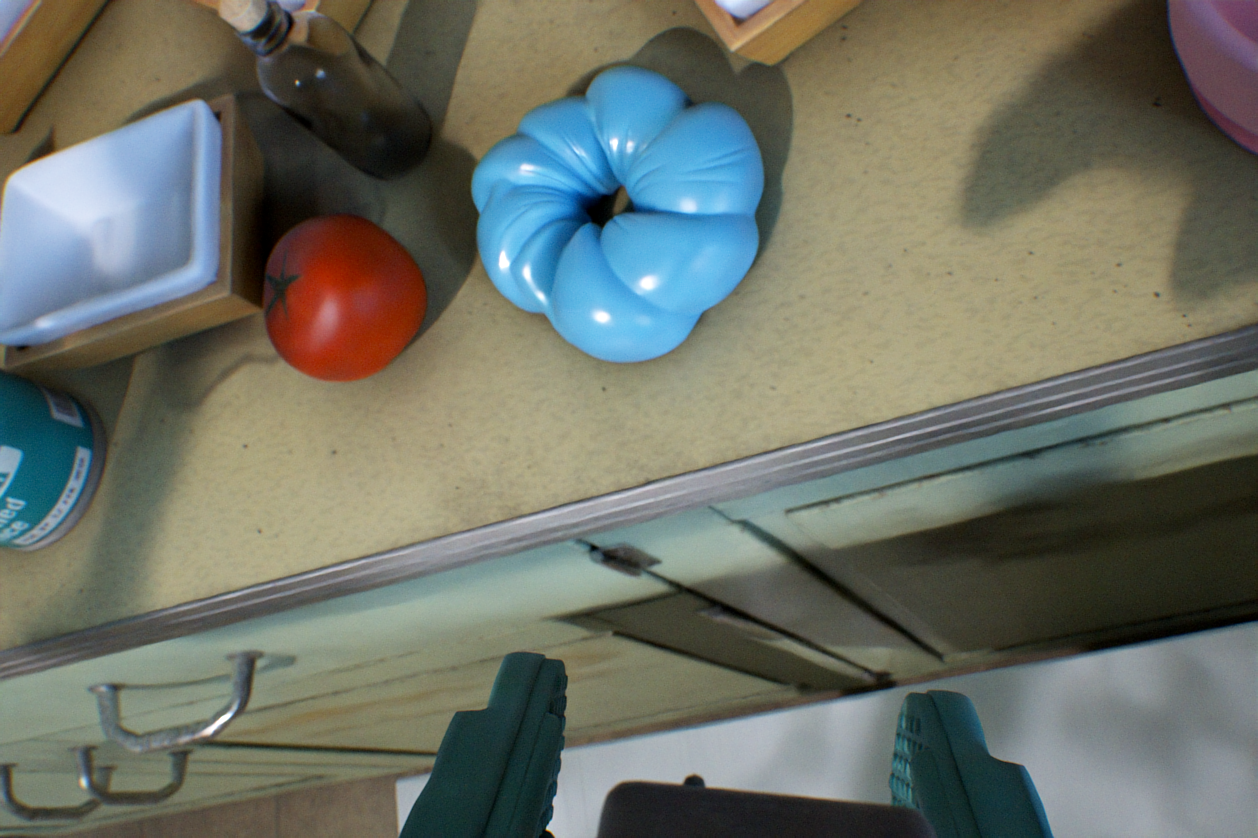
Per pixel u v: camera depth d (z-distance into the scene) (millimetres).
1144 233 356
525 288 414
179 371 504
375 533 439
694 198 385
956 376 367
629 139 404
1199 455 495
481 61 485
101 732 773
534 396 428
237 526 467
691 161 384
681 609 646
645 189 393
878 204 395
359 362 425
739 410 394
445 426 440
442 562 451
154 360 512
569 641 713
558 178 415
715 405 398
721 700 1105
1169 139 361
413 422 447
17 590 506
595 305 384
